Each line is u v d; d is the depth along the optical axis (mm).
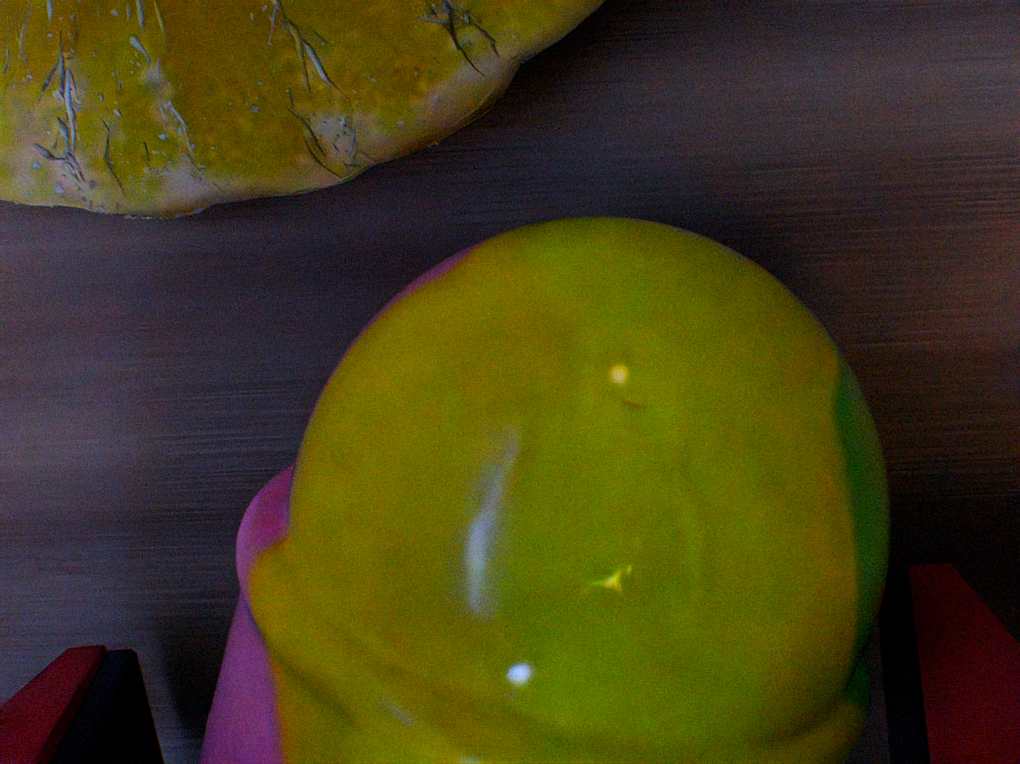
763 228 140
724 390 115
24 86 133
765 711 118
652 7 136
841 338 142
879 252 139
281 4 130
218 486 150
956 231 138
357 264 143
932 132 136
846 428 119
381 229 142
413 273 143
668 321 116
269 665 122
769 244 140
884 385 142
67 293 146
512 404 114
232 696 126
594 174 140
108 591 153
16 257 146
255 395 147
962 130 136
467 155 140
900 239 139
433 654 115
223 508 150
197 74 132
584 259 119
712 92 137
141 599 153
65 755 136
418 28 129
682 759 116
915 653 133
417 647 116
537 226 124
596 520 112
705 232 140
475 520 114
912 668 131
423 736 115
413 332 119
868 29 135
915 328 141
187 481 150
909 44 135
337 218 142
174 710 156
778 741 120
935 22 134
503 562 113
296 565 122
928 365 142
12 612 155
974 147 136
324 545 120
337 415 121
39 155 134
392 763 117
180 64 131
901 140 137
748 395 115
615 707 114
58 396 149
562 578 113
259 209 143
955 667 128
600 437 113
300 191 136
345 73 131
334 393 123
